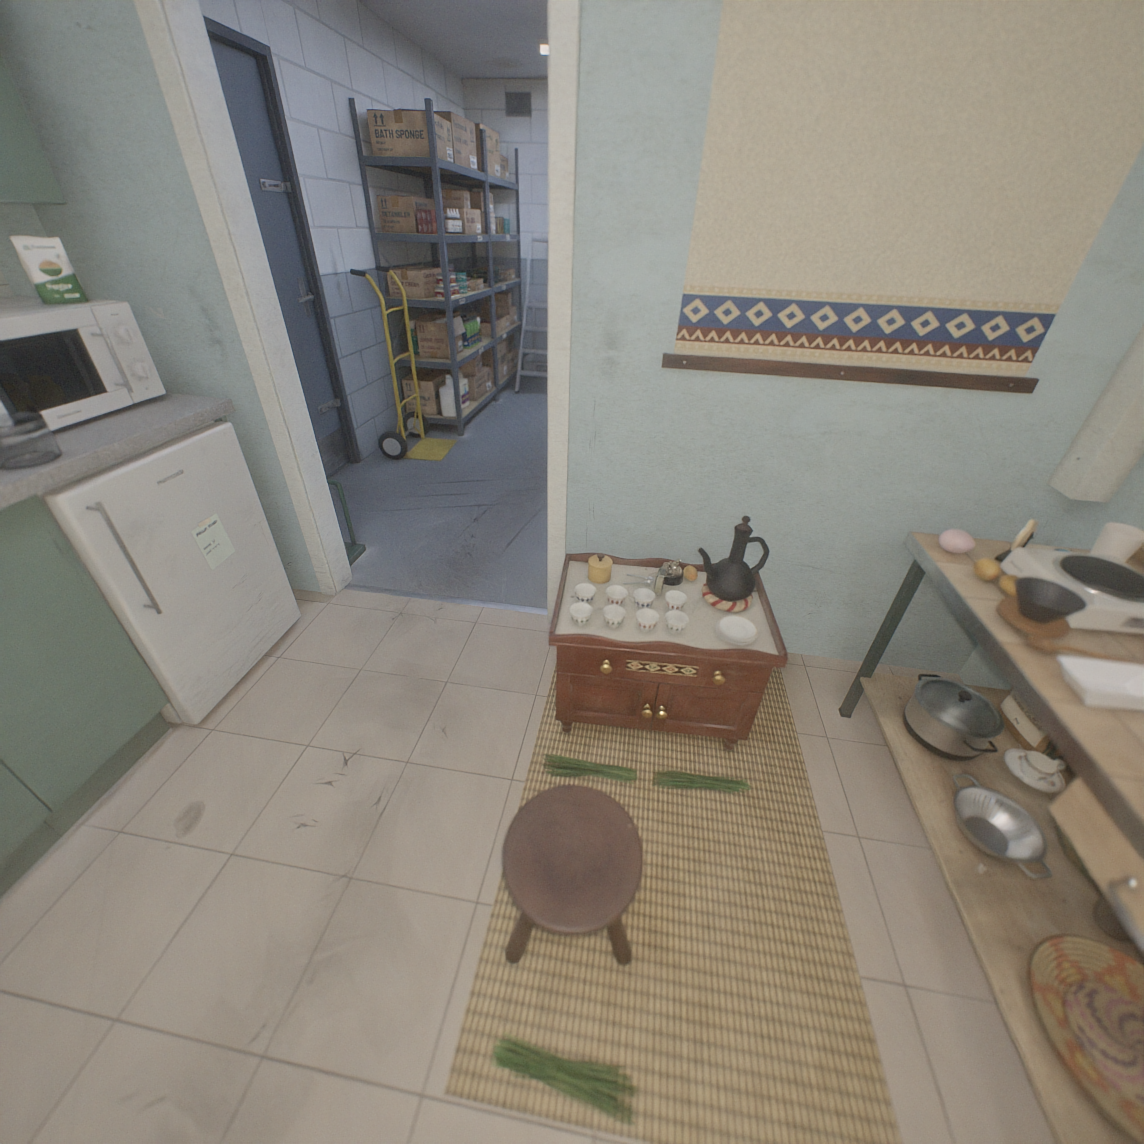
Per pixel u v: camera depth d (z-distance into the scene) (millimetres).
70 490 1147
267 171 2417
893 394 1417
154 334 1663
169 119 1321
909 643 1876
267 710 1672
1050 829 1212
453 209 3451
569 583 1580
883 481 1557
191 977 1079
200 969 1091
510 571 2392
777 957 1140
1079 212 1143
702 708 1469
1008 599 1071
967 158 1123
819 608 1853
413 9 2938
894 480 1550
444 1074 969
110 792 1414
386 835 1344
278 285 2571
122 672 1347
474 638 1997
